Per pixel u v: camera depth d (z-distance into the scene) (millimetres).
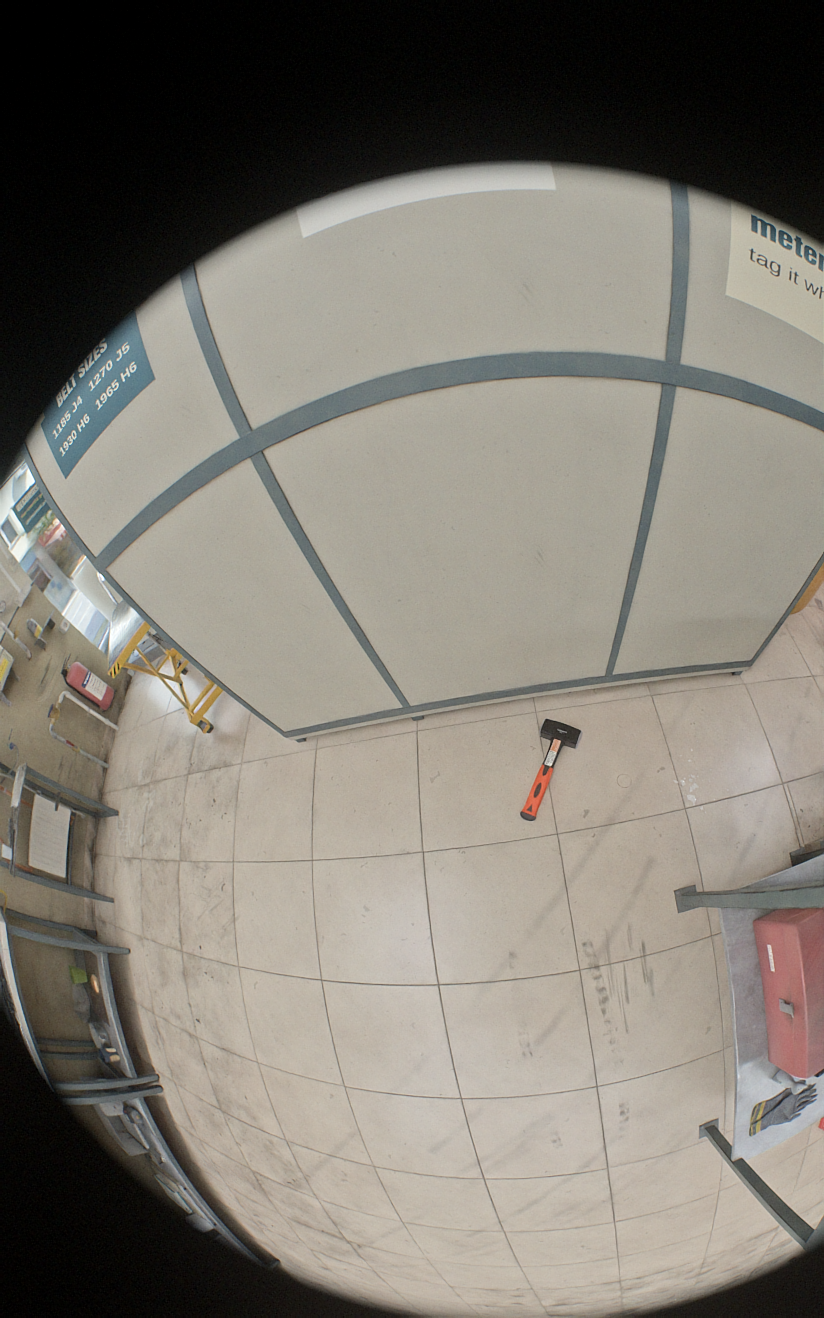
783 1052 454
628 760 1093
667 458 446
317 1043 760
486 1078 730
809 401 271
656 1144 572
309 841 1039
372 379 276
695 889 919
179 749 1226
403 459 411
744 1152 366
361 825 1055
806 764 1040
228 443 273
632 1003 806
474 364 285
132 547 320
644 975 837
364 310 169
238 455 298
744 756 1071
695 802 1025
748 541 612
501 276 157
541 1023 801
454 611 748
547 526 576
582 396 347
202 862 1009
